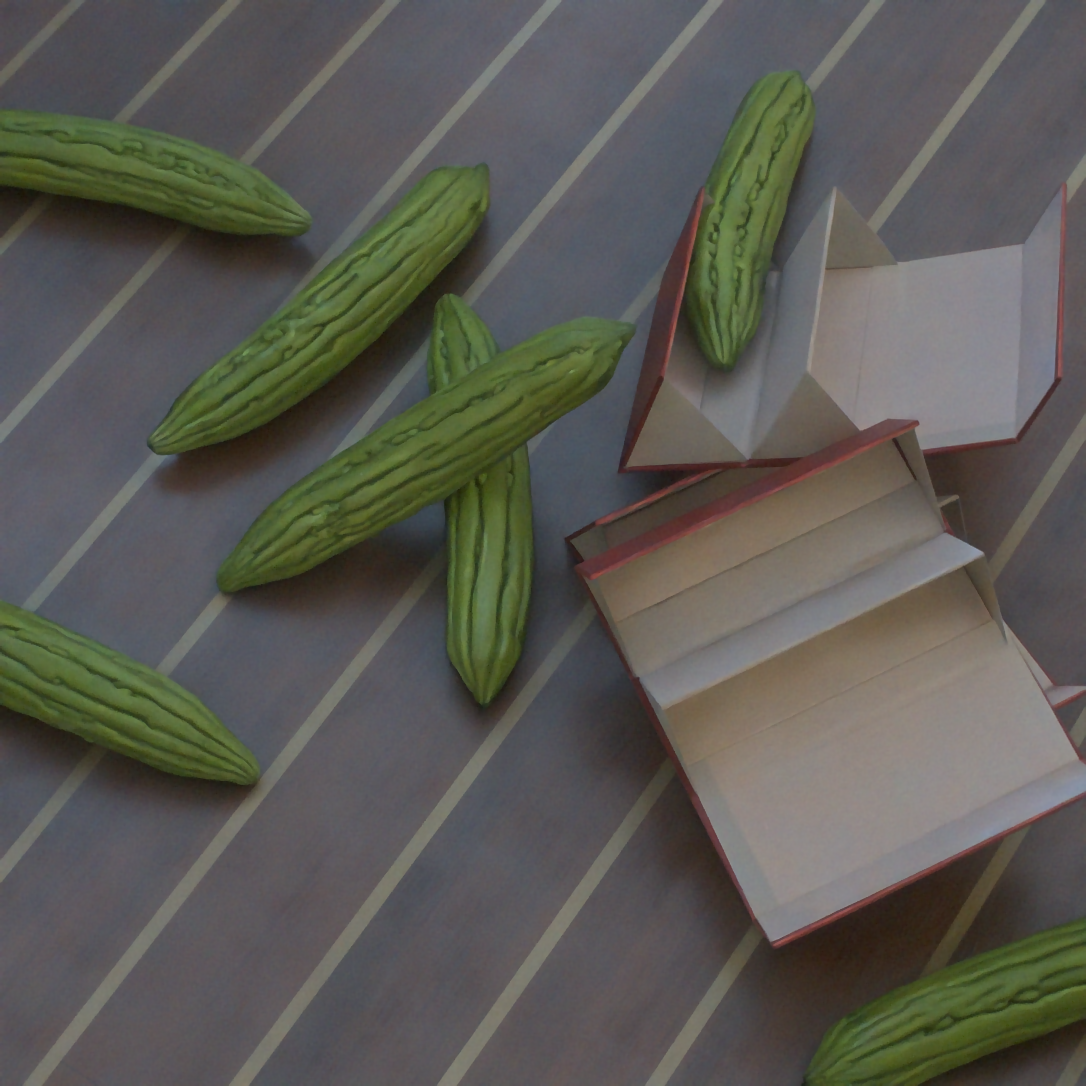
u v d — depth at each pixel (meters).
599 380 0.992
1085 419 1.090
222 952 0.973
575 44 1.197
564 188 1.154
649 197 1.151
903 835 0.943
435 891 0.985
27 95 1.186
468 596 1.015
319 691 1.029
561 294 1.125
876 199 1.150
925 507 0.992
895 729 0.963
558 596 1.049
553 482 1.076
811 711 0.970
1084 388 1.098
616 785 1.007
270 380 1.068
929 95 1.180
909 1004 0.926
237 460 1.084
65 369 1.108
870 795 0.952
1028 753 0.948
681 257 1.071
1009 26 1.201
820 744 0.966
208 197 1.120
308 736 1.019
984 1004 0.924
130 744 0.991
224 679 1.032
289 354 1.071
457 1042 0.955
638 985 0.965
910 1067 0.925
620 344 0.991
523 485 1.045
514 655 1.013
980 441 0.994
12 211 1.152
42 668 0.991
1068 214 1.145
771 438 1.012
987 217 1.144
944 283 1.081
